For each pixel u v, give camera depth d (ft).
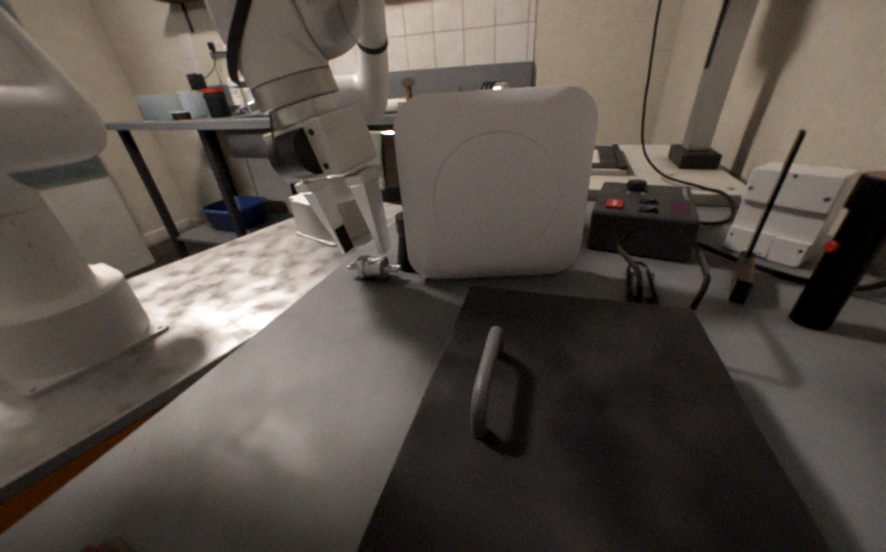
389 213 2.649
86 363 1.298
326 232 2.201
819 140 1.671
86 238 6.864
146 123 5.841
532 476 0.518
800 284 1.205
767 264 1.333
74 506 0.692
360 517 0.636
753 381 0.854
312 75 0.995
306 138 1.043
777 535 0.442
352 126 1.083
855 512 0.608
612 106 5.226
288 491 0.685
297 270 1.917
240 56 0.948
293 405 0.871
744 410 0.596
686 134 2.420
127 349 1.386
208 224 7.937
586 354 0.735
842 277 0.920
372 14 1.611
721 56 2.092
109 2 7.307
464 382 0.688
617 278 1.307
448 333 1.085
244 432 0.810
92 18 7.536
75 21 7.310
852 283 0.920
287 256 2.084
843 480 0.652
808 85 1.810
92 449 1.080
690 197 1.516
